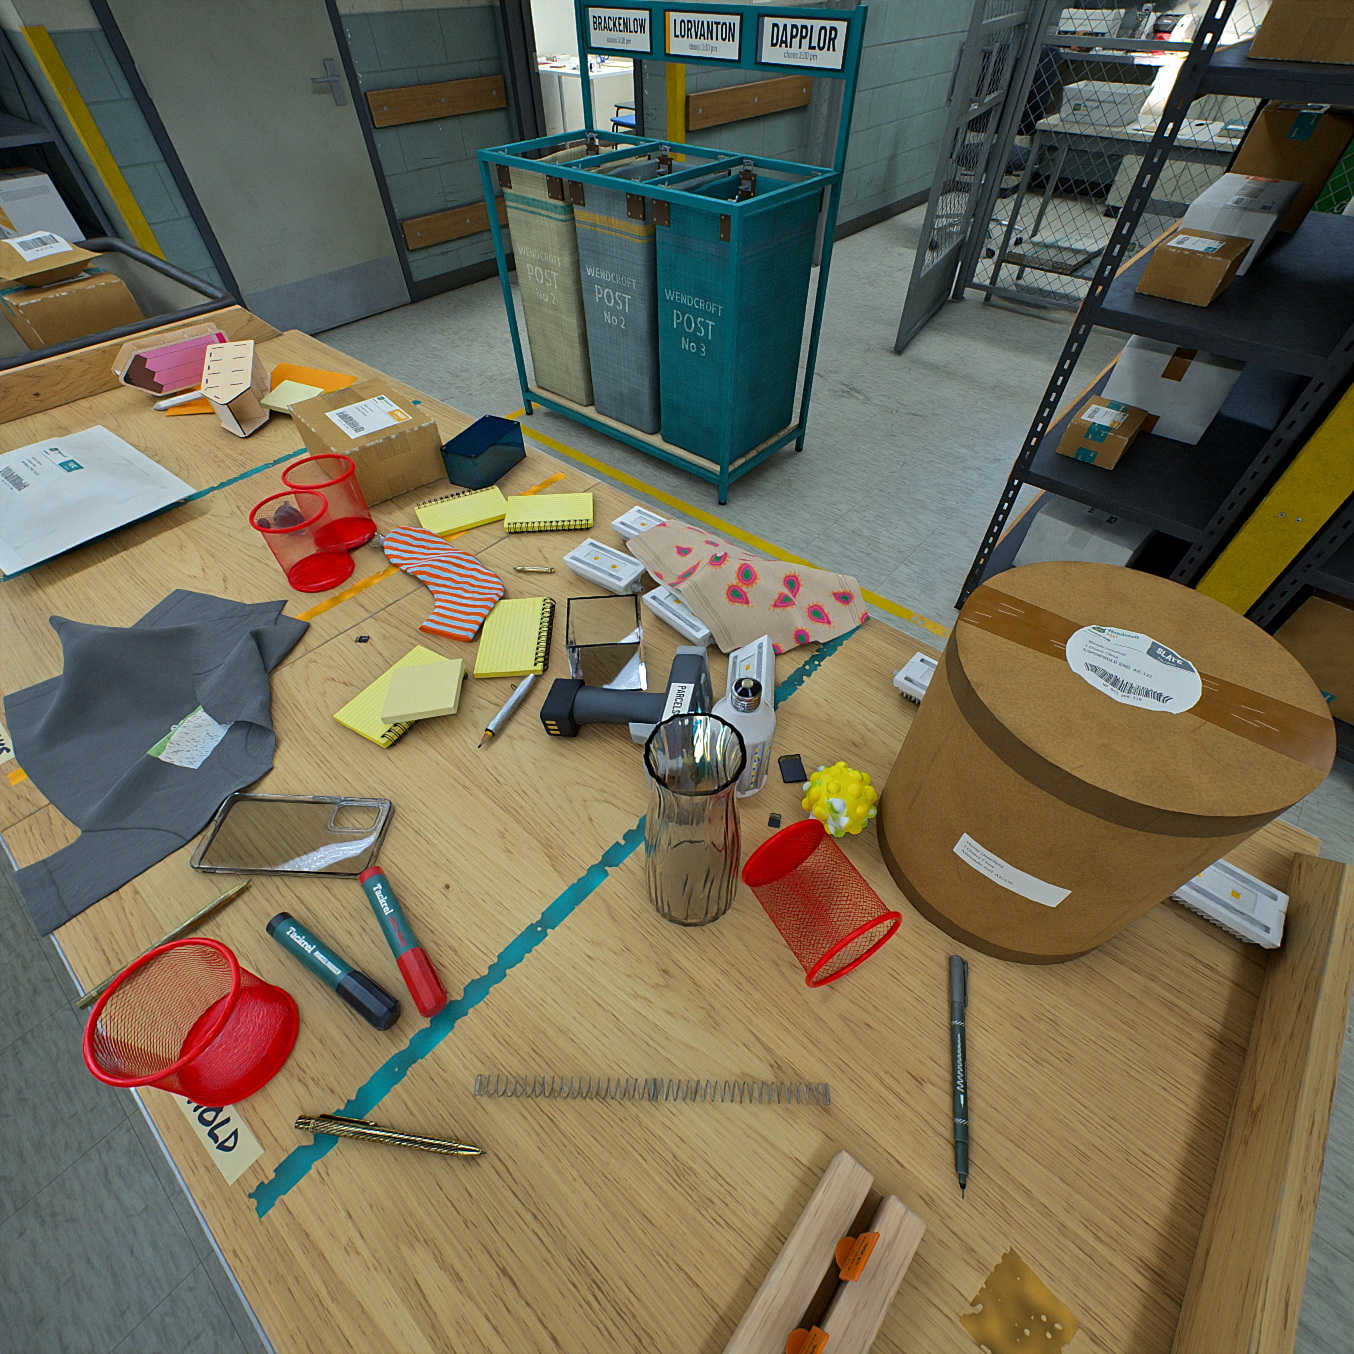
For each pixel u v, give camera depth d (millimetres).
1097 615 450
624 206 2056
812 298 3924
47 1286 1034
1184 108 1161
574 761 660
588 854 593
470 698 716
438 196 3710
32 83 2634
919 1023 499
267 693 708
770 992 514
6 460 918
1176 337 1351
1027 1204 427
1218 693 403
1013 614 451
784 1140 450
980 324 3648
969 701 413
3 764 660
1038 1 2967
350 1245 415
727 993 514
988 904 484
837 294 3968
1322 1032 431
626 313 2301
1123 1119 458
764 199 1825
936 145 5074
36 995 1322
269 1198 430
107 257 1679
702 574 764
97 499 888
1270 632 1680
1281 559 1402
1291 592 1475
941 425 2882
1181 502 1599
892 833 561
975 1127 455
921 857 520
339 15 2998
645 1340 386
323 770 654
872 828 609
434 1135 453
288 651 757
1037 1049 487
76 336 1490
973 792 434
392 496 974
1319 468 1277
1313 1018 438
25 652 764
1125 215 1292
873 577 2190
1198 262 1364
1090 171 5406
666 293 2142
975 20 2464
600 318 2401
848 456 2709
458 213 3812
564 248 2312
